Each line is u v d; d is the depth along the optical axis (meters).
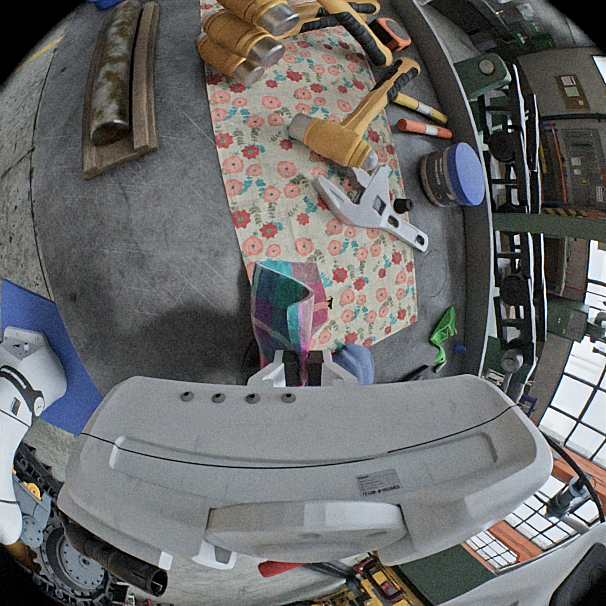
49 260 0.123
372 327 0.328
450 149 0.237
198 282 0.213
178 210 0.184
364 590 4.253
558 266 2.874
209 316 0.226
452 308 0.413
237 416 0.076
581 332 2.337
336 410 0.081
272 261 0.199
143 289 0.188
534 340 0.448
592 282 2.157
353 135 0.178
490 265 0.360
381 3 0.151
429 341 0.409
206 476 0.053
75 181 0.117
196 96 0.148
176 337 0.215
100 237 0.152
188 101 0.147
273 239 0.234
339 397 0.088
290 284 0.159
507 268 2.373
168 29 0.081
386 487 0.053
